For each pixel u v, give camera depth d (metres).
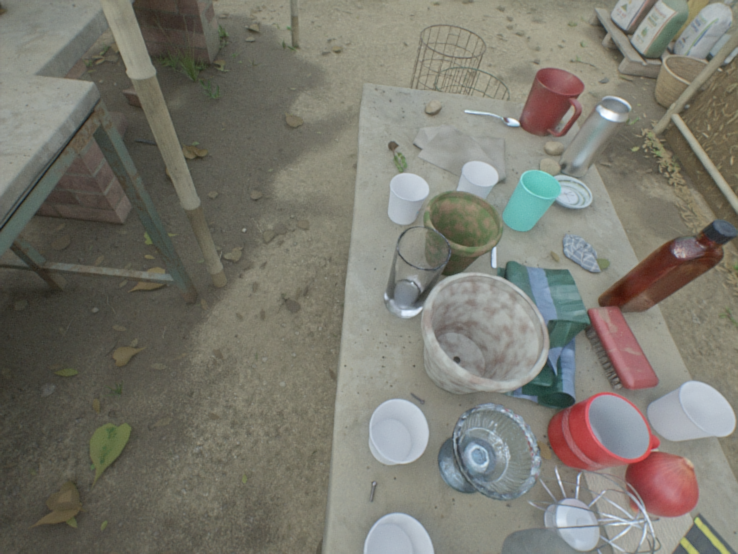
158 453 1.038
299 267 1.430
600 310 0.620
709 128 1.904
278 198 1.619
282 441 1.088
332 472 0.491
